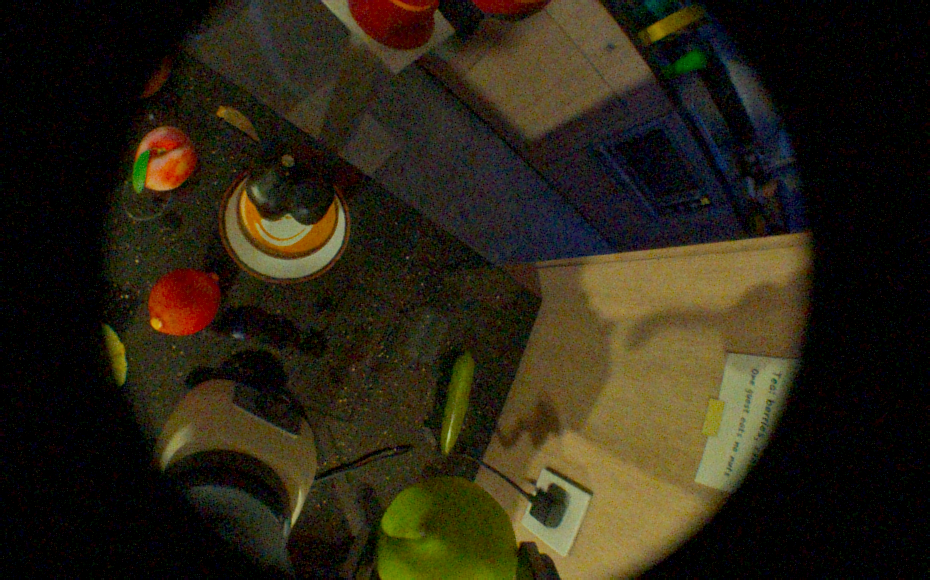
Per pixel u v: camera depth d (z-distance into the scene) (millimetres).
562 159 1670
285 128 404
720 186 1322
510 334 575
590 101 1287
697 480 279
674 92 1063
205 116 354
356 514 414
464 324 526
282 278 380
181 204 338
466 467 510
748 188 1461
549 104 1395
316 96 1262
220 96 363
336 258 411
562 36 1089
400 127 1463
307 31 1259
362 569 108
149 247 318
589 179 1713
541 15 1050
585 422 423
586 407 435
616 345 449
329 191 313
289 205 298
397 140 1452
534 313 608
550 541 356
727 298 352
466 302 531
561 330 548
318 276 416
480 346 540
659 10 1012
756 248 349
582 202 1915
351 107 965
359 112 1013
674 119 1167
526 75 1310
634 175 1540
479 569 107
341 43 1337
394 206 477
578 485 381
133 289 306
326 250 414
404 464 457
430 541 112
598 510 343
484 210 1680
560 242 1960
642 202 1675
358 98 909
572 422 439
